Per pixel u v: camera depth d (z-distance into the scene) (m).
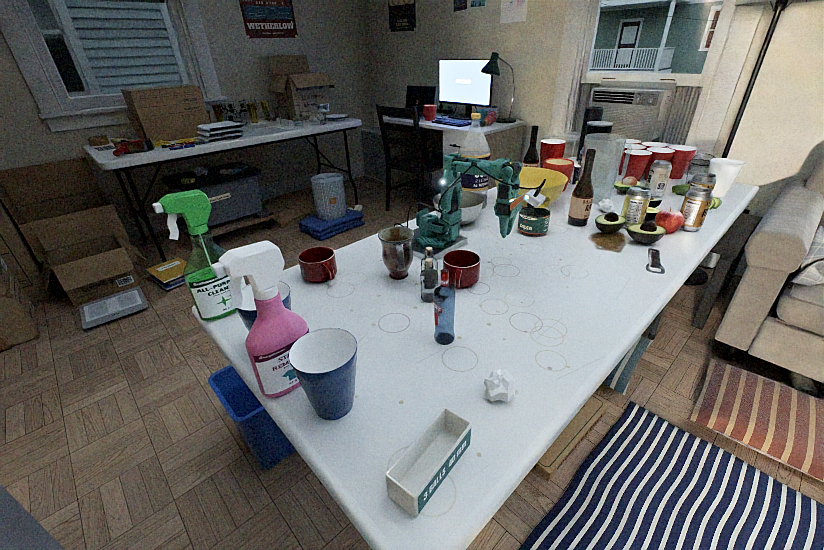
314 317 0.828
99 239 2.421
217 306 0.815
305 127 2.948
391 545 0.442
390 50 3.681
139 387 1.664
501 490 0.495
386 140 3.106
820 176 1.699
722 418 1.350
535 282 0.922
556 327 0.773
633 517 1.142
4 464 1.365
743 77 1.981
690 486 1.217
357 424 0.587
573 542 1.087
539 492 1.221
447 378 0.663
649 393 1.550
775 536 1.087
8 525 0.633
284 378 0.626
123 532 1.156
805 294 1.397
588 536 1.100
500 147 2.790
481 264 1.007
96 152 2.386
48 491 1.274
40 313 2.179
